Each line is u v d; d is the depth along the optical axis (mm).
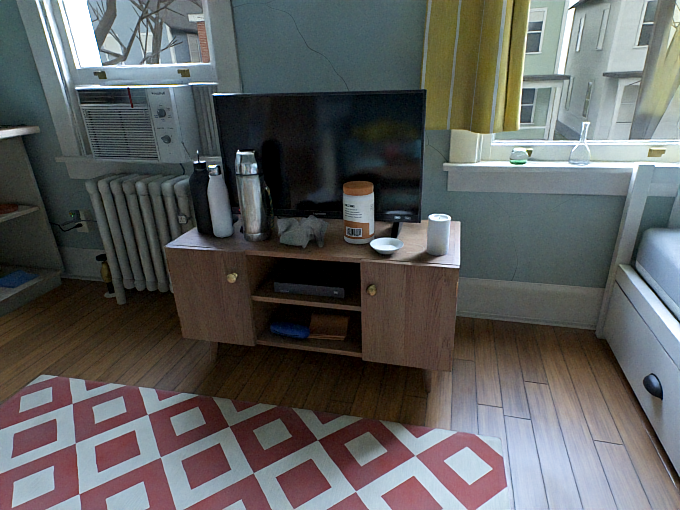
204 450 1352
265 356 1785
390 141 1431
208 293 1562
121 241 2098
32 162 2323
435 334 1394
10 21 2038
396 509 1152
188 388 1624
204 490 1225
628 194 1606
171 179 1946
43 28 1991
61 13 2008
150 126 1932
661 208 1663
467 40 1555
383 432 1389
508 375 1627
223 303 1563
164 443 1384
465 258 1930
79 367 1769
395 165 1458
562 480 1223
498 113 1525
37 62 2065
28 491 1252
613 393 1527
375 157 1464
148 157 2024
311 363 1732
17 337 1992
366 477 1242
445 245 1360
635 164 1565
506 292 1926
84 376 1715
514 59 1482
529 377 1614
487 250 1891
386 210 1527
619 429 1382
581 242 1782
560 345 1786
